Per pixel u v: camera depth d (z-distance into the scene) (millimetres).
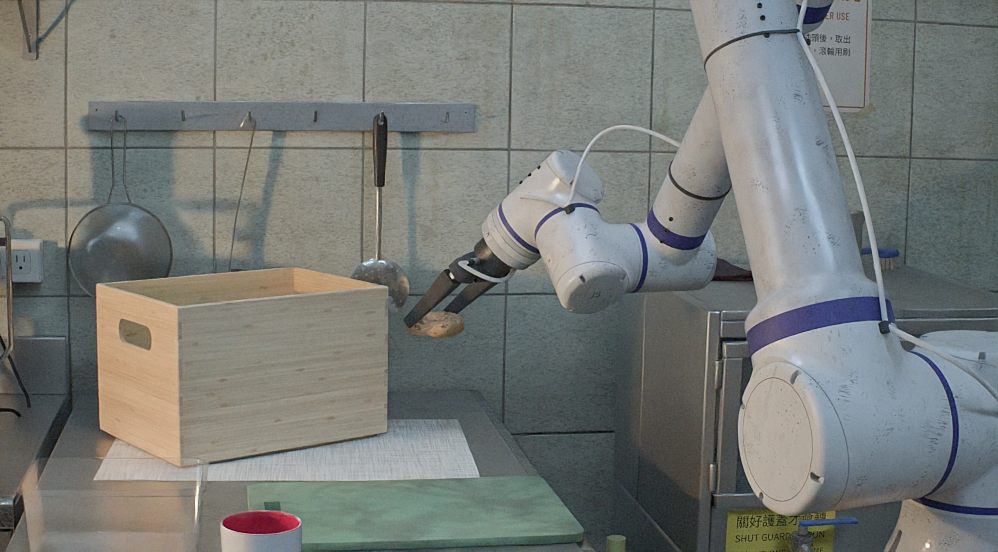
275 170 2496
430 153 2536
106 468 2009
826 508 1444
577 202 2066
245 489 1940
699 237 2039
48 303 2463
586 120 2573
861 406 1420
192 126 2454
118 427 2151
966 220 2722
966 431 1465
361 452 2141
